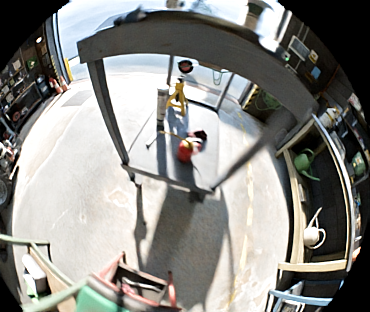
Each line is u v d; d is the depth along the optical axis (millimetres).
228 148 1075
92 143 904
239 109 1532
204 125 723
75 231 583
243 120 1390
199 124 720
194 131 656
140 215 722
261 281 541
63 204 639
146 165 544
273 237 734
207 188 510
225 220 773
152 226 703
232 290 525
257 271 593
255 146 239
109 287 212
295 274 497
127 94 1308
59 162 773
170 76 653
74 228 590
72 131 943
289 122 137
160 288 431
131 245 630
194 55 104
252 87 1196
